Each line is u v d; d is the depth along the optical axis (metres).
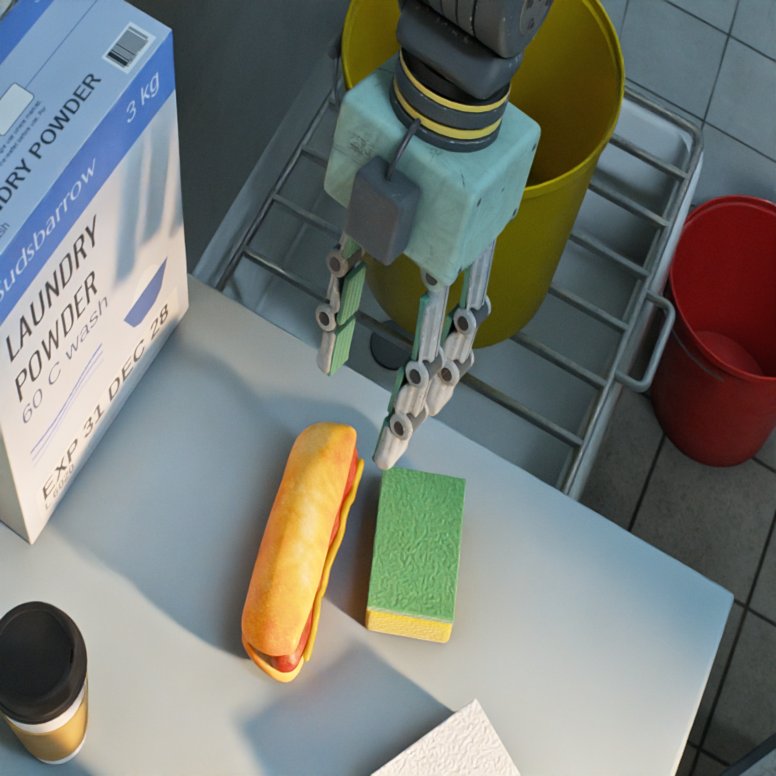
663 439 2.143
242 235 1.656
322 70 1.714
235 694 0.961
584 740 0.962
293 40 1.594
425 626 0.969
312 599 0.938
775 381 1.905
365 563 1.010
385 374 1.781
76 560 0.996
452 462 1.049
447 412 1.763
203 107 1.418
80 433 1.000
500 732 0.961
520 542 1.025
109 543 1.003
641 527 2.076
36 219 0.822
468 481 1.043
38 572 0.990
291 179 1.754
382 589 0.963
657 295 1.571
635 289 1.595
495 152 0.764
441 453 1.052
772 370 2.175
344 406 1.064
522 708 0.969
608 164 1.787
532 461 1.740
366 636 0.986
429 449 1.053
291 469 0.971
